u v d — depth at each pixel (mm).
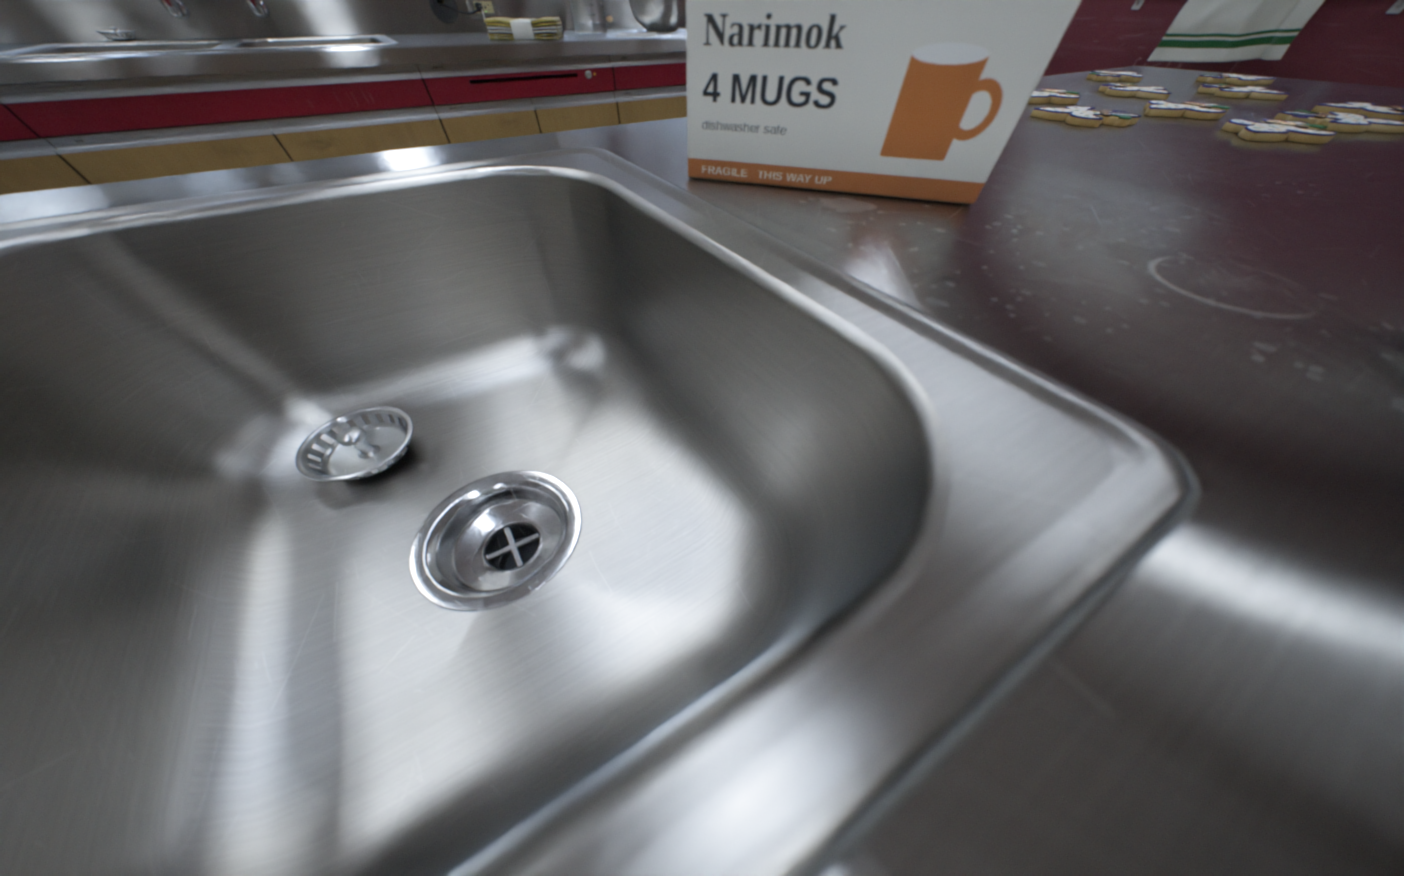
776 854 63
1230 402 138
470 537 323
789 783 69
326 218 291
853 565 144
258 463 328
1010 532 103
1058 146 378
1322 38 1551
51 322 240
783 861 62
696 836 65
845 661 83
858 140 259
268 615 256
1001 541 101
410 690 232
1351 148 375
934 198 271
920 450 128
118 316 263
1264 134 388
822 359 183
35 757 165
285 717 221
